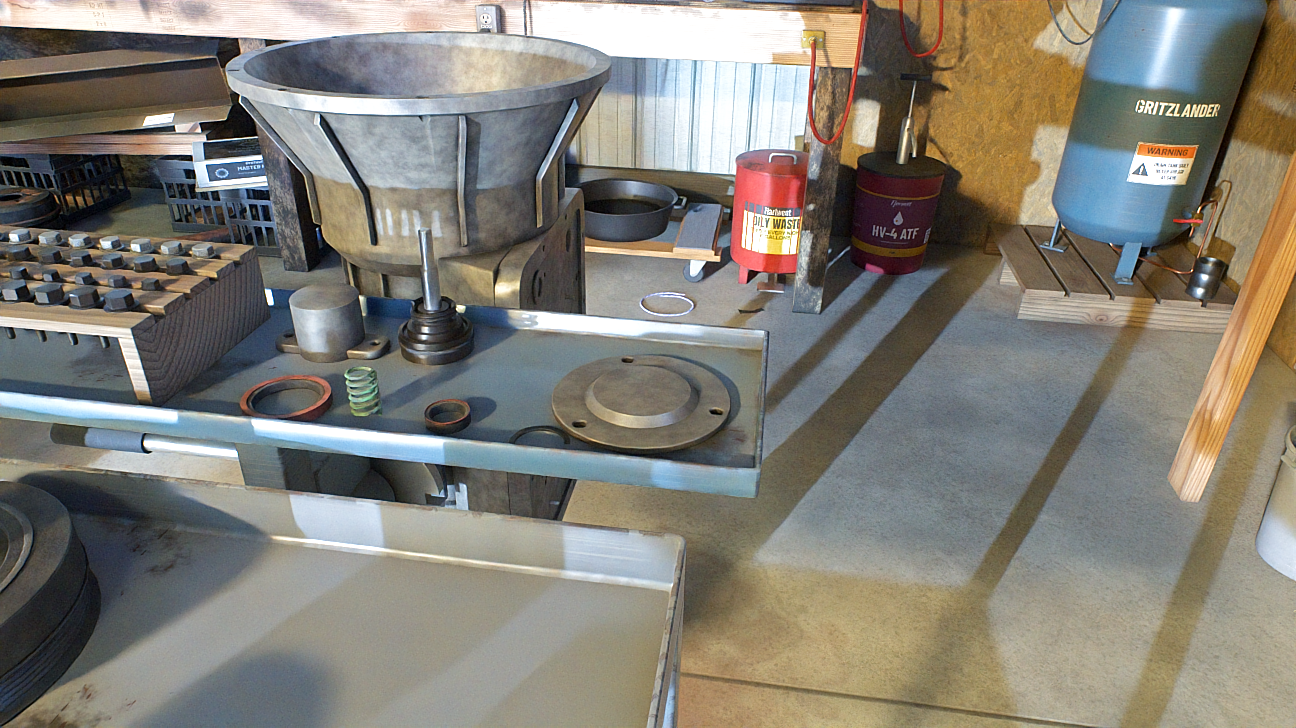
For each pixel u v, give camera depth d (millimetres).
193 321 643
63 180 3622
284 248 2934
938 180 2926
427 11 2446
